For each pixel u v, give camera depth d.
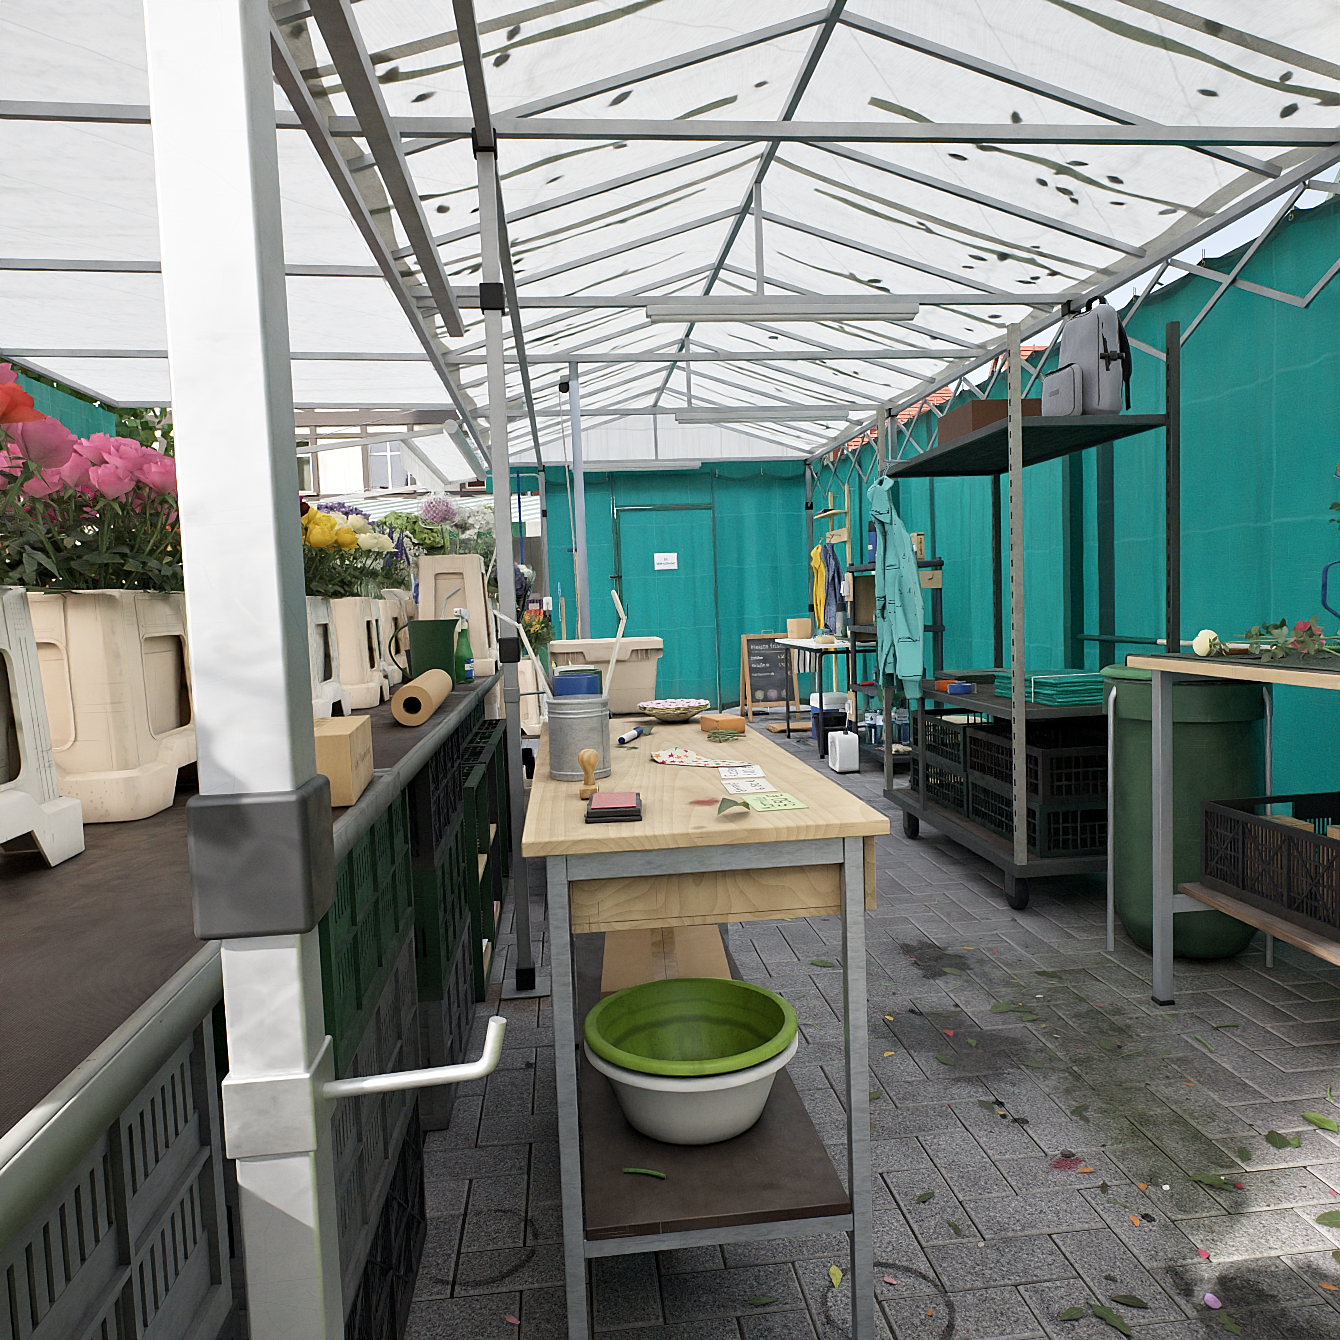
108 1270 0.595
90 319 4.383
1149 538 4.073
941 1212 1.744
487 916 3.119
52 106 2.533
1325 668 1.940
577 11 2.568
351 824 1.079
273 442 0.467
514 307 4.063
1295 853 2.432
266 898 0.473
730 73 3.255
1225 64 2.816
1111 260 4.163
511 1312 1.535
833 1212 1.306
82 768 1.122
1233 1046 2.321
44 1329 0.524
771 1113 1.538
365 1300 1.281
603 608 9.203
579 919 1.275
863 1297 1.321
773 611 9.369
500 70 2.724
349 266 3.774
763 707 9.450
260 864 0.472
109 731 1.124
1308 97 2.878
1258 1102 2.074
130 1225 0.612
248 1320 0.495
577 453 5.143
